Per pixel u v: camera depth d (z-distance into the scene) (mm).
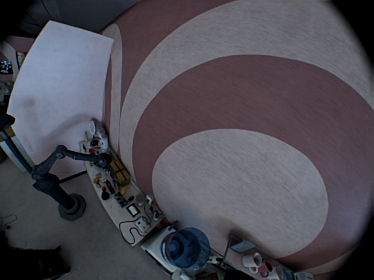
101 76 920
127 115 782
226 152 400
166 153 605
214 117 396
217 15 239
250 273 237
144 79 571
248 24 199
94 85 917
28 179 645
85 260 496
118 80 782
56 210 709
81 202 1016
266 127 288
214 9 231
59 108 685
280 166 276
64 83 607
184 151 525
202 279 365
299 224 223
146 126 657
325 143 158
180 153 543
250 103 302
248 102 305
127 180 1001
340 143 121
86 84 826
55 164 869
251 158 343
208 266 513
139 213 835
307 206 206
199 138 458
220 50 297
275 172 291
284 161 264
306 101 180
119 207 790
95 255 606
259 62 237
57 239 473
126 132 856
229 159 399
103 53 753
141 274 646
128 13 513
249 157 347
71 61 543
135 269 676
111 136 1166
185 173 558
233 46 265
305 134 203
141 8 421
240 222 418
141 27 475
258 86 268
